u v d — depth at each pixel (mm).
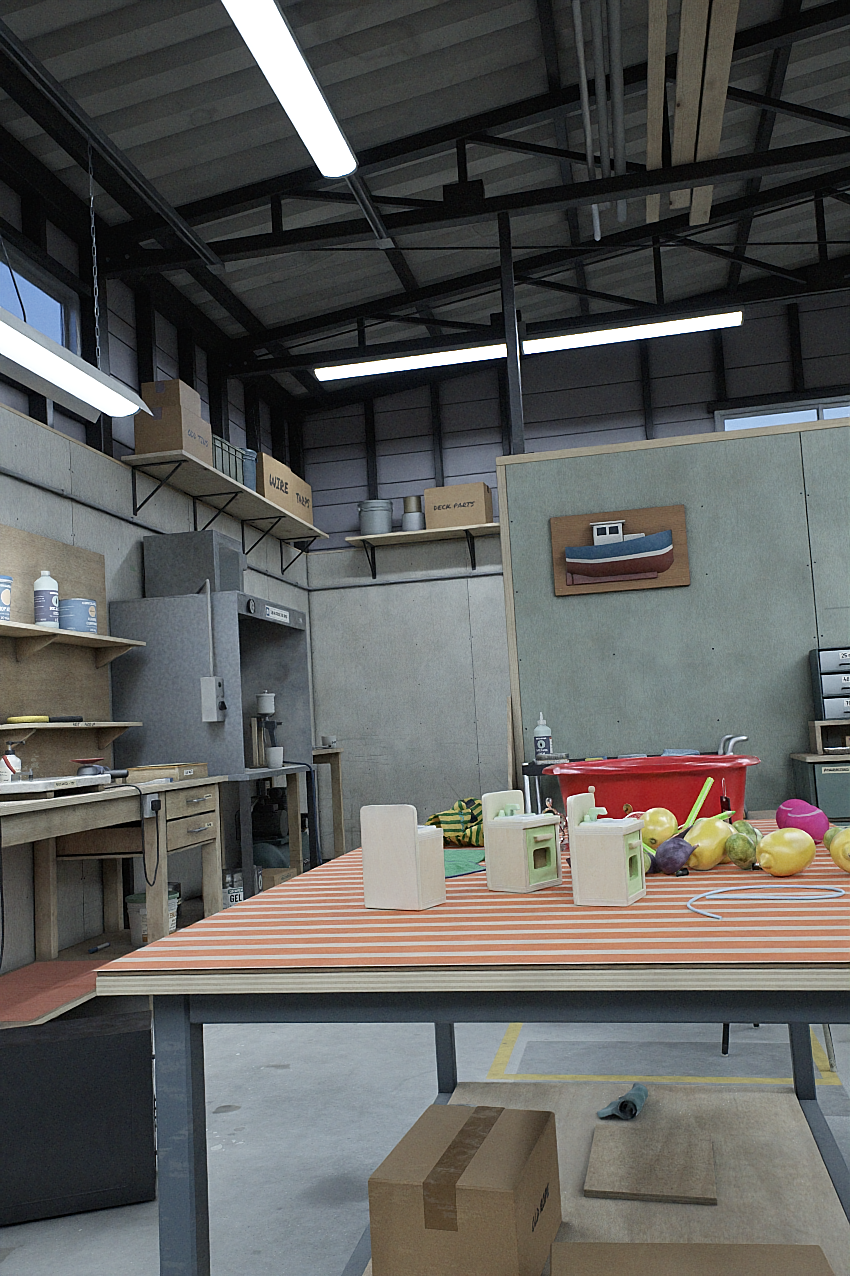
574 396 7626
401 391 7895
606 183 4542
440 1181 1494
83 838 4134
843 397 7194
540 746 4264
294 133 4729
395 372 7837
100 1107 2366
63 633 4041
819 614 4224
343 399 7885
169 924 4241
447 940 1098
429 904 1302
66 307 4868
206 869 4515
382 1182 1514
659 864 1466
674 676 4322
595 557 4330
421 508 7528
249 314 6325
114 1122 2370
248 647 5741
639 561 4313
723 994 973
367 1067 3227
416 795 7553
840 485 4243
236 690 4690
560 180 5614
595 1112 2182
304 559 7803
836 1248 1596
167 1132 1074
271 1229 2212
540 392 7688
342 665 7737
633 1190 1791
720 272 7150
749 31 4463
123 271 5003
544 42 4287
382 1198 1512
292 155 4889
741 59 4824
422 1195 1494
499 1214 1459
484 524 7267
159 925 3984
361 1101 2934
